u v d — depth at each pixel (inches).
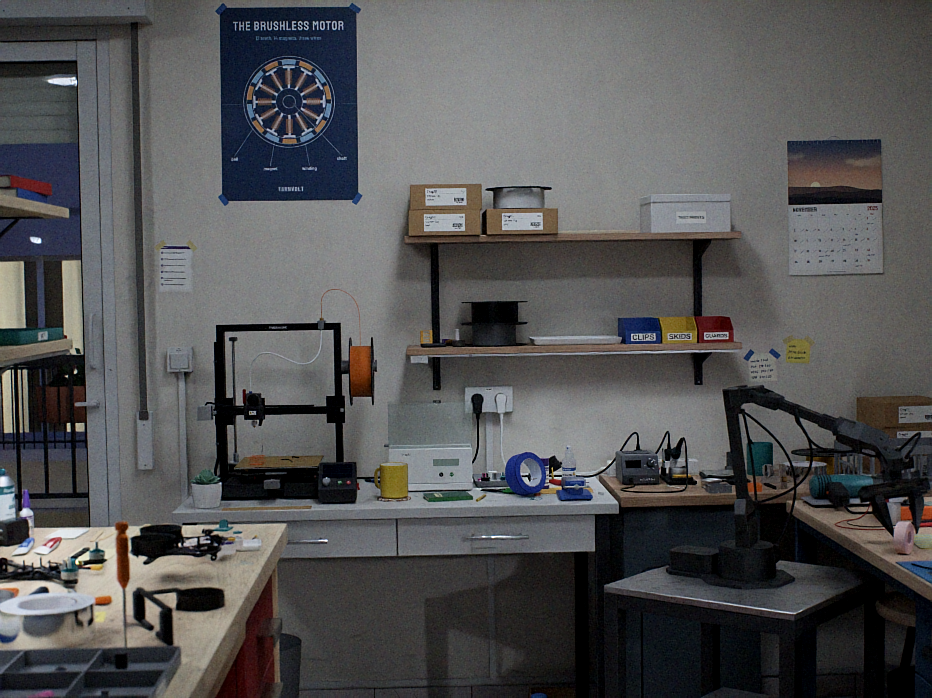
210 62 164.34
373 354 159.22
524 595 168.75
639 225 167.12
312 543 142.96
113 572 90.00
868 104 167.44
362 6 164.68
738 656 151.01
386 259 166.21
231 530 105.18
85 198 164.95
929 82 167.58
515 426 167.72
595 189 166.72
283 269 165.82
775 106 167.04
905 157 167.91
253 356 166.18
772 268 167.96
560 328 167.36
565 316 167.31
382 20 164.84
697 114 166.74
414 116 165.52
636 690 150.78
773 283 168.05
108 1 158.54
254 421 153.73
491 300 166.90
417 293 166.53
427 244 164.85
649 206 160.02
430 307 166.67
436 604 168.41
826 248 167.89
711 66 166.53
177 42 164.08
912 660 170.93
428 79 165.37
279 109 164.83
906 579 107.91
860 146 167.47
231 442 166.57
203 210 165.14
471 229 157.16
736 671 151.09
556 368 167.57
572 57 165.87
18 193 95.29
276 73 164.61
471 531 145.20
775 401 121.01
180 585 85.81
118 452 166.29
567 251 166.95
